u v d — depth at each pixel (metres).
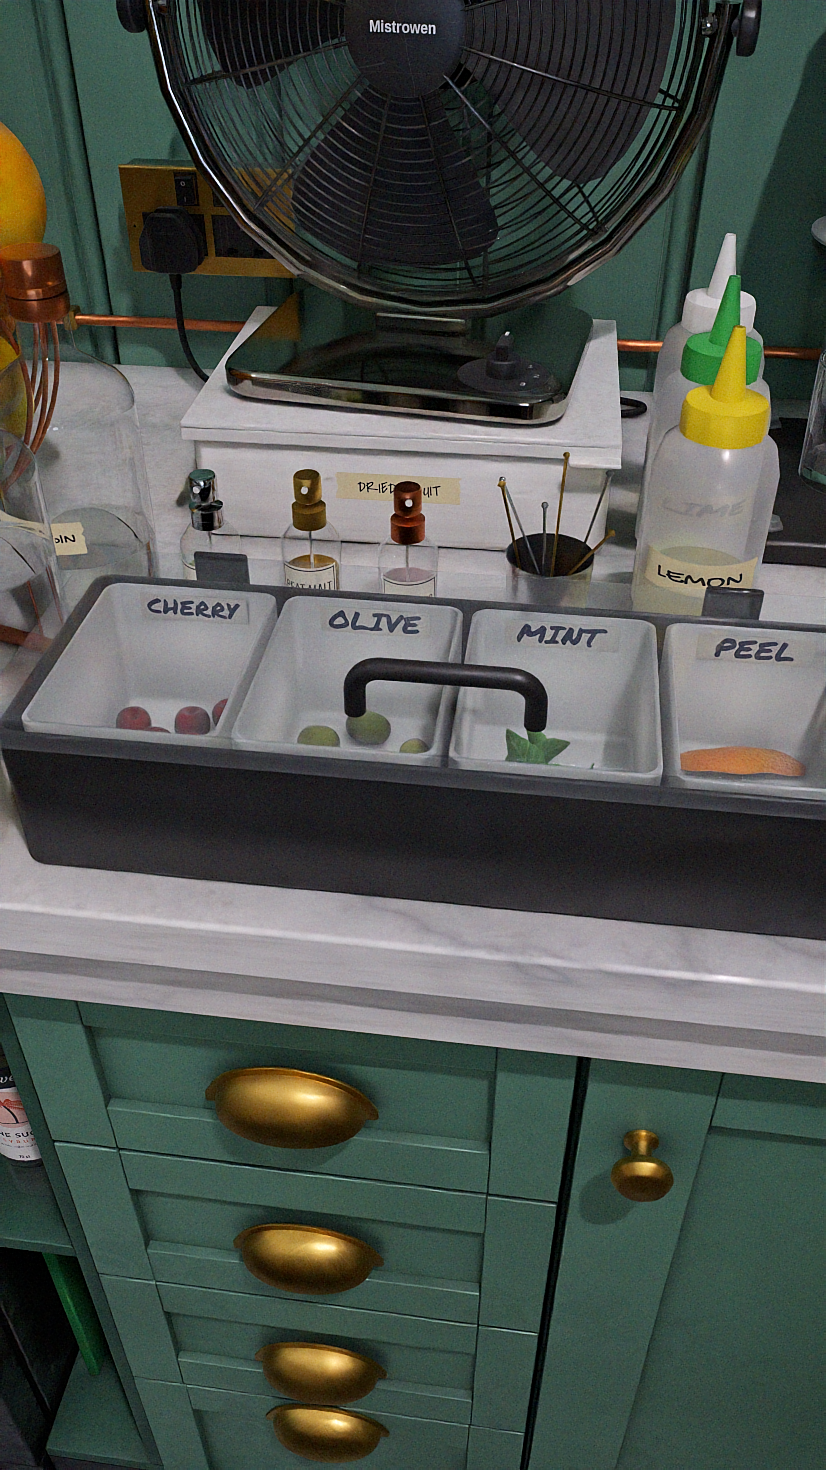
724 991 0.534
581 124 0.751
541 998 0.554
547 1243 0.747
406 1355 0.891
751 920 0.543
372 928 0.553
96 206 1.027
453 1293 0.805
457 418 0.796
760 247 0.976
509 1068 0.640
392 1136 0.703
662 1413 0.894
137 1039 0.683
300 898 0.568
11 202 0.660
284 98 0.953
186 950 0.567
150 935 0.563
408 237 0.836
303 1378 0.875
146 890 0.572
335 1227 0.786
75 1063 0.692
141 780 0.539
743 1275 0.755
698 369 0.665
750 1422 0.884
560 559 0.734
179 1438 1.034
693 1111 0.642
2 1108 0.845
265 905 0.564
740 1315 0.787
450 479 0.799
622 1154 0.676
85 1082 0.704
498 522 0.815
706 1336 0.811
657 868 0.530
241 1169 0.742
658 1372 0.853
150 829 0.558
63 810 0.558
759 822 0.505
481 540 0.826
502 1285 0.789
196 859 0.567
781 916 0.538
